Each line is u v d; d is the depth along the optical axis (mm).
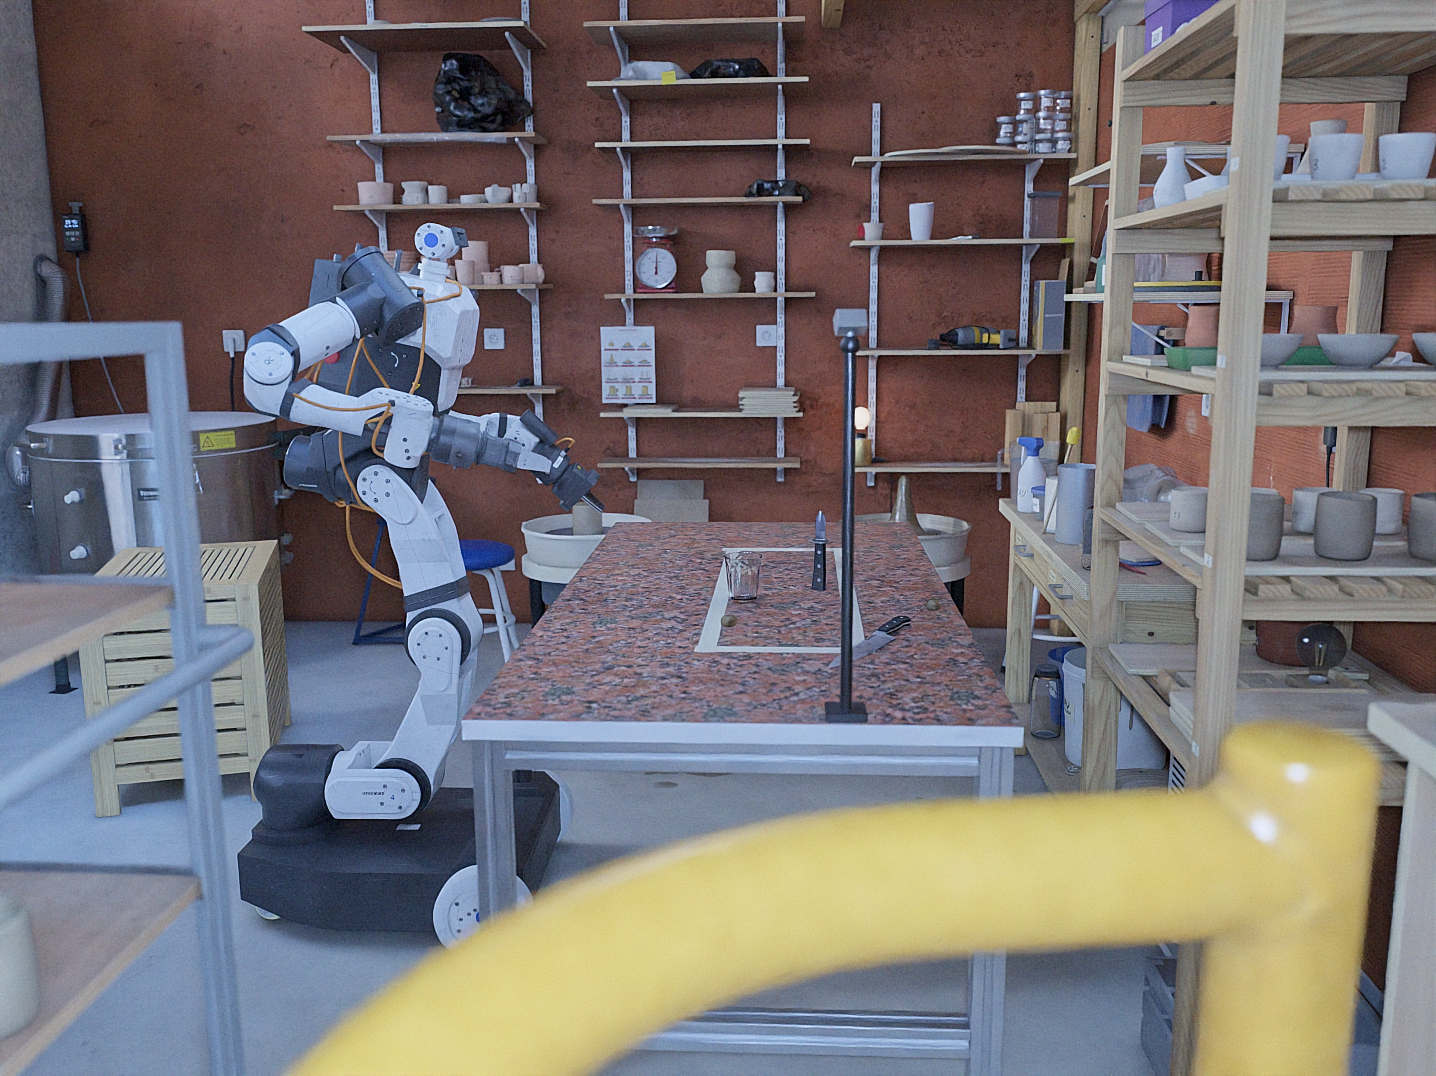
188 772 1203
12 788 809
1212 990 696
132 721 956
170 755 3240
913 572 2768
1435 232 1653
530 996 498
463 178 4825
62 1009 987
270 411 2154
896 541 3128
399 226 4878
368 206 4667
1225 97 2200
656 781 3428
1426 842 1268
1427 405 1694
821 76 4661
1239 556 1707
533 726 1802
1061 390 4775
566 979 515
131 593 1129
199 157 4881
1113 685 2543
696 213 4786
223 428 4254
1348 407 1702
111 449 4087
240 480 4330
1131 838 642
